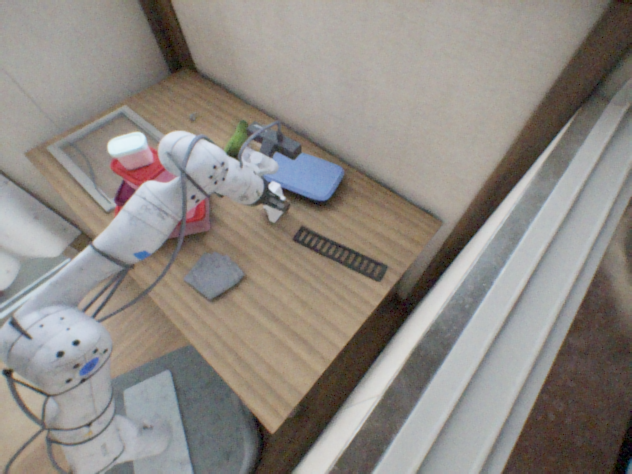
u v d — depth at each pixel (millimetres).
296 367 650
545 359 256
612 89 432
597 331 272
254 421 1128
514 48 477
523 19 447
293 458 1120
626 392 247
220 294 737
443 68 571
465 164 678
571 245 312
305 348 670
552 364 259
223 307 720
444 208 813
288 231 827
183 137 443
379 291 736
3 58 892
